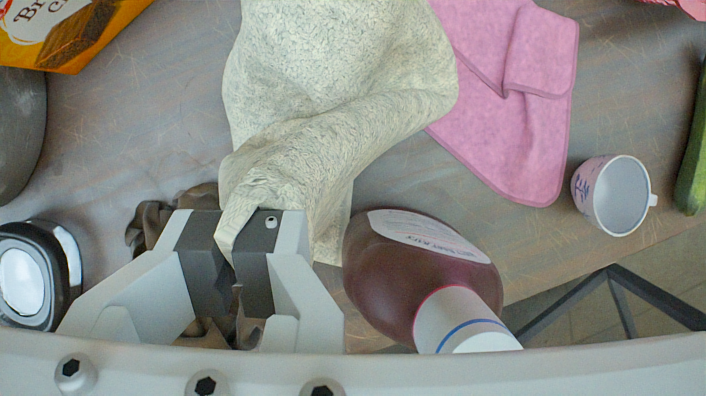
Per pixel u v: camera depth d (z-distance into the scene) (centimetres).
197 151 38.4
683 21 38.3
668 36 38.5
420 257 25.0
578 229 41.0
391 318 24.8
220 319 39.0
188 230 9.7
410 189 39.7
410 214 36.0
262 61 24.9
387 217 33.1
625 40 38.4
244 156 18.4
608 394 5.2
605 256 41.5
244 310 10.0
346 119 15.5
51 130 37.4
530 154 37.9
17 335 6.0
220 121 38.1
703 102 37.7
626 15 38.0
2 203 36.2
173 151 38.3
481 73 38.0
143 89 37.4
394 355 6.1
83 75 36.9
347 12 22.4
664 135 40.0
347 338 41.5
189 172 38.7
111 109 37.5
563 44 37.5
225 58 37.4
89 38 33.2
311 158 12.1
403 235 28.2
